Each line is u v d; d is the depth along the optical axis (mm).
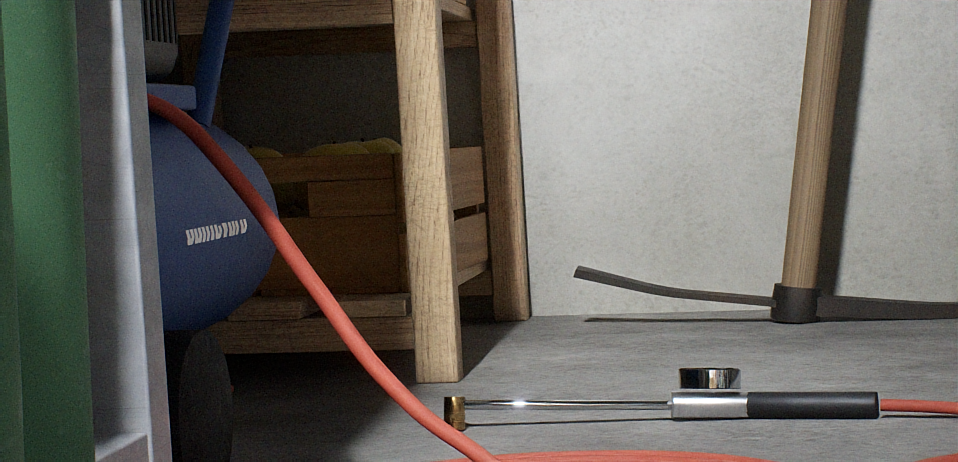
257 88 2723
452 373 2003
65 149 487
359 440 1651
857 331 2342
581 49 2668
